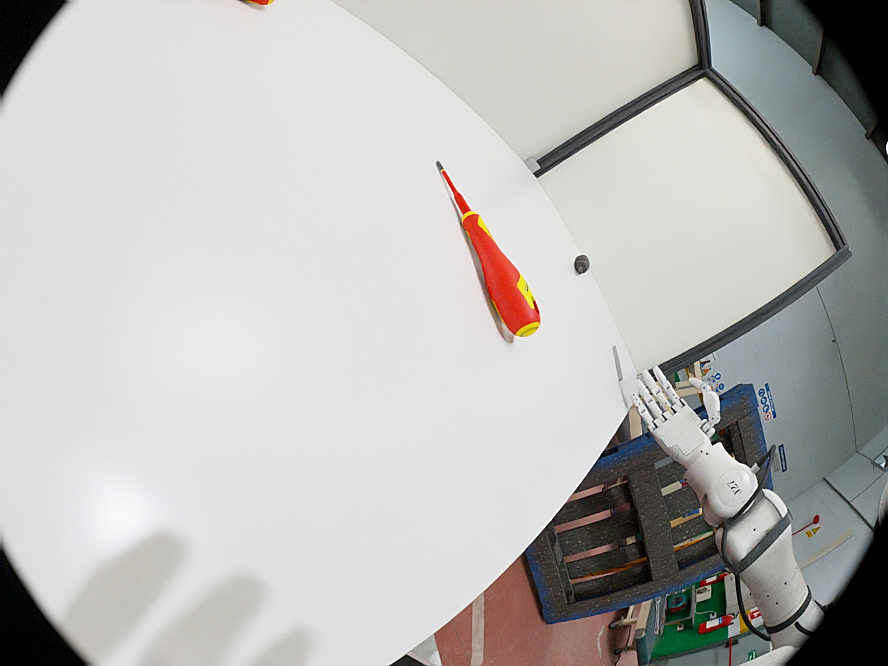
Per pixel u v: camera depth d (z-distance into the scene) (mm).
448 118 470
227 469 68
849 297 2269
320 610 64
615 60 676
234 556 57
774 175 567
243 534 62
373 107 255
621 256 912
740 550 211
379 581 82
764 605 147
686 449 378
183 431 64
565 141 997
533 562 1214
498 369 201
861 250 1987
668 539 965
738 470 280
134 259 68
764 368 3460
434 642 418
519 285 222
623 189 909
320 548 75
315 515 80
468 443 147
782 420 3097
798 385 2970
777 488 2885
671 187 807
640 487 1088
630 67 701
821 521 1552
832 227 415
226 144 112
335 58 254
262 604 54
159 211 79
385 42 491
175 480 56
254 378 87
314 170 152
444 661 716
